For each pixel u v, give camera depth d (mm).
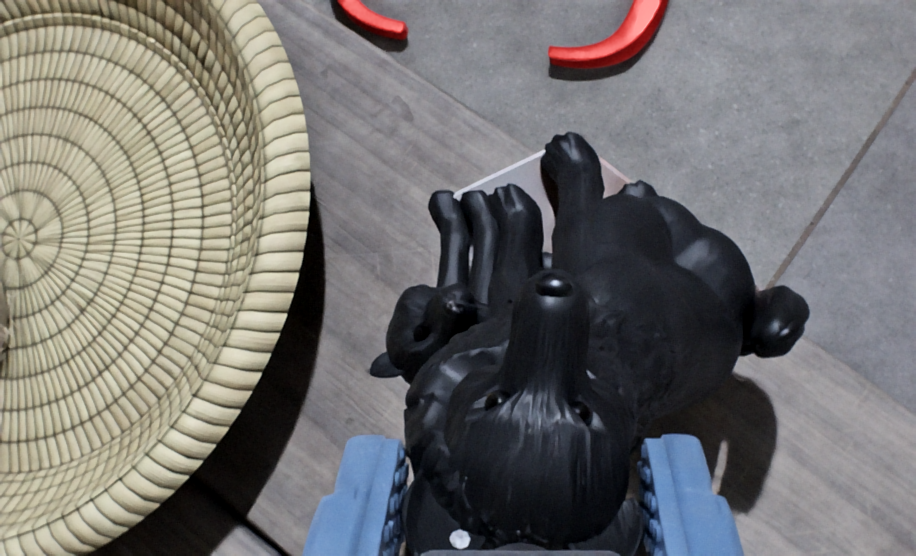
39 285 397
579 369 186
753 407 352
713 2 1139
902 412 344
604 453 183
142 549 378
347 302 383
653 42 1141
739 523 345
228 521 377
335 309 383
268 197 341
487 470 182
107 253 395
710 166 1104
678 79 1128
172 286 387
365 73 400
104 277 393
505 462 181
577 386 187
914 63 1087
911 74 1087
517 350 185
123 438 374
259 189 352
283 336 385
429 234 383
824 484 343
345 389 377
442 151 388
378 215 388
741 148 1102
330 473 372
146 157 400
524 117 1149
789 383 351
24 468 384
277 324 337
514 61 1164
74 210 401
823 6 1117
